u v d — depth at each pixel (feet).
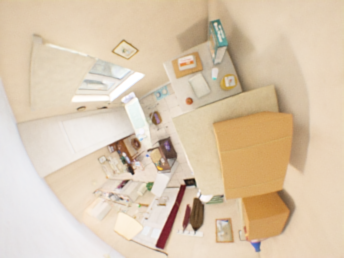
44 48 0.828
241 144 0.989
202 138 1.672
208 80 2.464
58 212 1.495
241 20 1.052
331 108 0.398
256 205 1.466
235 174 1.119
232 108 1.389
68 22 0.823
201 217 6.110
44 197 1.225
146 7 1.358
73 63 1.671
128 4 1.136
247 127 0.919
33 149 2.140
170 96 8.010
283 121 0.776
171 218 6.486
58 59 1.265
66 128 3.828
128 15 1.392
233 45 1.776
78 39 1.282
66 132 3.794
